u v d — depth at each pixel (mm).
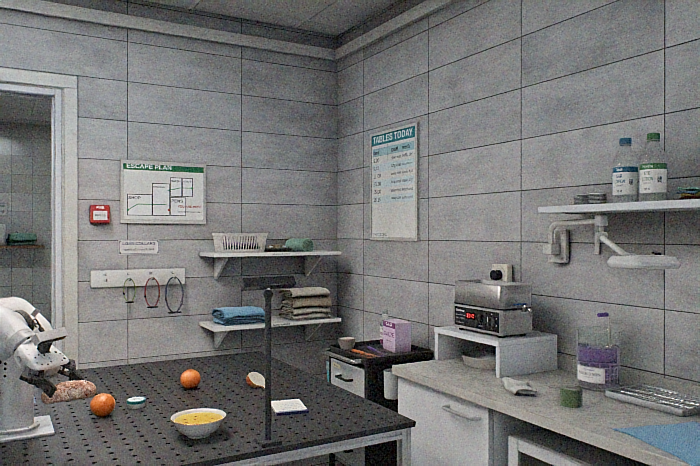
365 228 3436
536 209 2346
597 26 2107
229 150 3386
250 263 3448
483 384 2009
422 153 2975
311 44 3633
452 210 2779
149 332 3176
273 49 3479
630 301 1999
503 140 2499
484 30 2595
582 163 2162
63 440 1769
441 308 2849
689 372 1828
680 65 1851
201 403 2162
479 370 2213
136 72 3141
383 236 3253
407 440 1952
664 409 1687
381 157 3269
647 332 1946
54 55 2952
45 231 6786
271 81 3508
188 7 3235
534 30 2354
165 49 3212
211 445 1728
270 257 3508
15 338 1611
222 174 3367
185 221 3252
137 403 2084
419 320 2998
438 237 2868
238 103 3411
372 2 3164
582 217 2162
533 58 2358
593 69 2121
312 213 3640
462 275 2720
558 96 2254
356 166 3522
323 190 3676
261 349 3482
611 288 2060
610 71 2063
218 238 3198
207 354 3328
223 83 3368
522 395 1869
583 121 2158
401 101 3129
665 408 1685
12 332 1619
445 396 2068
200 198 3294
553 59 2274
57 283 2962
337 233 3719
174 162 3222
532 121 2363
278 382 2456
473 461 1947
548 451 1736
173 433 1831
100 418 1979
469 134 2679
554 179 2270
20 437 1771
